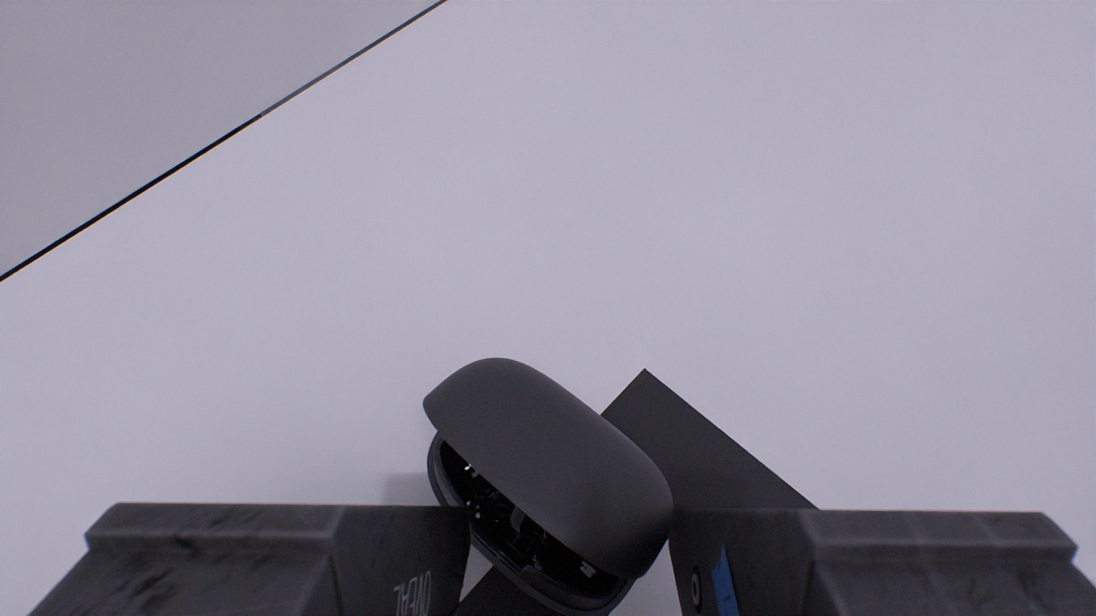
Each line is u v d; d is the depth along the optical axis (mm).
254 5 228
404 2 278
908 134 261
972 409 204
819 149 256
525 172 247
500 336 213
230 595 61
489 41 282
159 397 199
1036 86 277
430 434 196
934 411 204
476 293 220
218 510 69
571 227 235
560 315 217
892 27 293
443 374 206
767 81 274
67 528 180
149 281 219
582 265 227
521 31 285
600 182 245
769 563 78
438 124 257
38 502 183
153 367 204
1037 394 208
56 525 181
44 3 181
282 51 248
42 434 193
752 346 213
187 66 223
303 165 245
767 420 201
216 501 185
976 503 190
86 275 220
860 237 236
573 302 220
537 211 238
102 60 201
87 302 215
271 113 258
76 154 213
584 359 209
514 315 217
